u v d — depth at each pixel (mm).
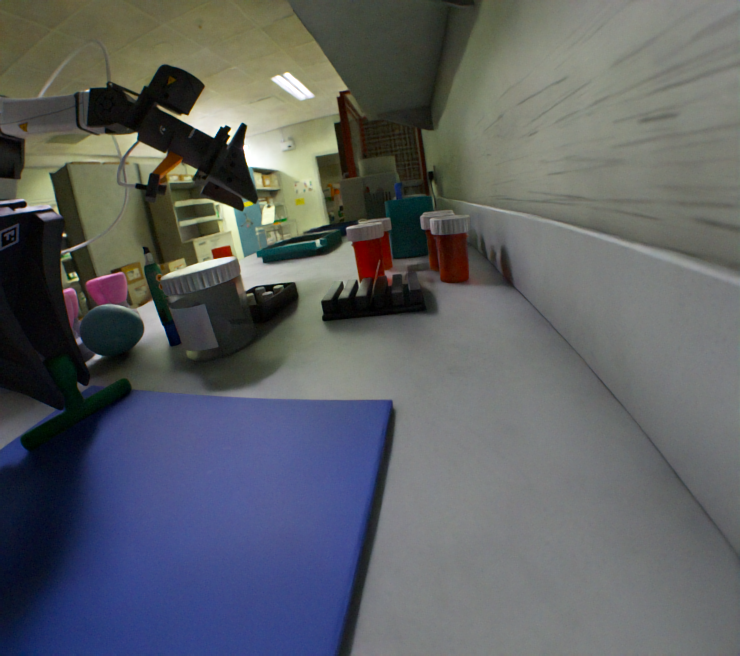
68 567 76
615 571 65
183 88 350
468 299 304
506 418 142
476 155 454
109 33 1648
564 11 127
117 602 68
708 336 73
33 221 140
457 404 160
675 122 82
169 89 343
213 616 67
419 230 516
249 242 5717
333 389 192
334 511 104
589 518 84
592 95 130
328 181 13926
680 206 90
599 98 125
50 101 298
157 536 94
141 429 162
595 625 54
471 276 377
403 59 581
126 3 1421
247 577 80
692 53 64
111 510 105
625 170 120
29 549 80
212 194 481
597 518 83
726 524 59
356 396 181
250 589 76
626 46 93
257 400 182
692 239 87
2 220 117
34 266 149
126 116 327
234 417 168
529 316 245
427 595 74
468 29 328
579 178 167
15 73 1557
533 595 67
